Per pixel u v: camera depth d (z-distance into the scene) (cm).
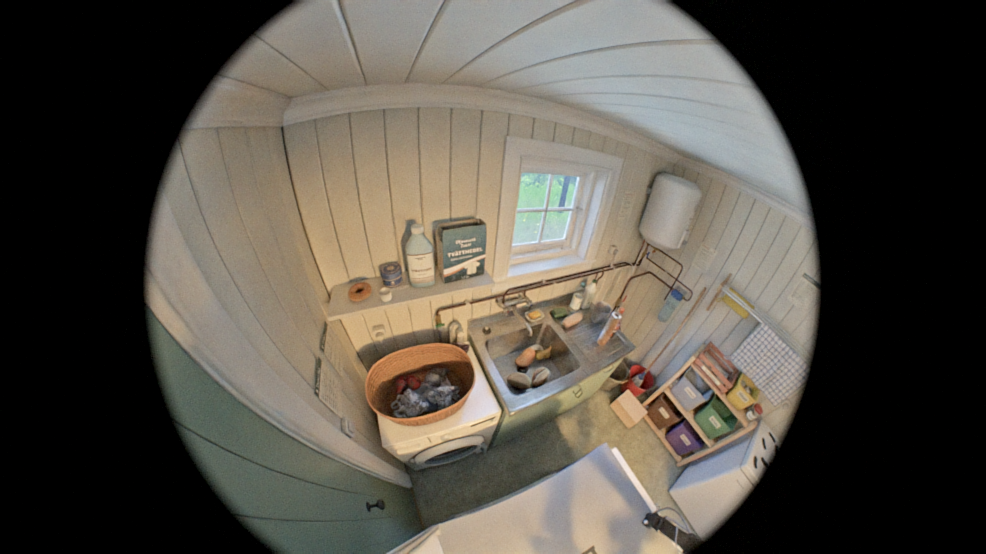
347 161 63.4
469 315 133.1
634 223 147.4
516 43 24.3
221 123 19.6
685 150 84.7
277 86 26.8
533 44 23.9
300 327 56.0
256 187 36.9
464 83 54.6
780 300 70.0
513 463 142.4
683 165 120.5
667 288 160.5
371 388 89.2
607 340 127.7
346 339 102.1
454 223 87.3
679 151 98.3
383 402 95.6
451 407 83.9
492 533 53.4
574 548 46.2
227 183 25.8
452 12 15.7
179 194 14.1
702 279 128.0
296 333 52.6
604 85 36.5
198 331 17.0
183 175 14.2
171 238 12.9
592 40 18.5
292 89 32.2
